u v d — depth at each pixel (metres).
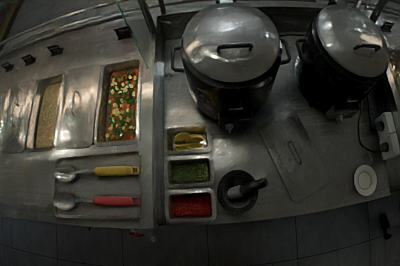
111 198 0.692
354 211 1.451
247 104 0.760
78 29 0.935
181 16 0.942
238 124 0.863
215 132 0.926
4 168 0.782
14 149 0.797
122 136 0.819
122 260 1.482
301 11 0.919
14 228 1.582
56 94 0.898
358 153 0.853
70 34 0.951
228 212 0.835
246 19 0.679
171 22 0.971
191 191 0.803
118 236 1.535
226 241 1.481
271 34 0.669
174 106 0.972
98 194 0.725
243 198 0.818
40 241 1.543
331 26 0.660
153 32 0.888
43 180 0.753
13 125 0.827
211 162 0.827
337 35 0.646
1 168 0.783
